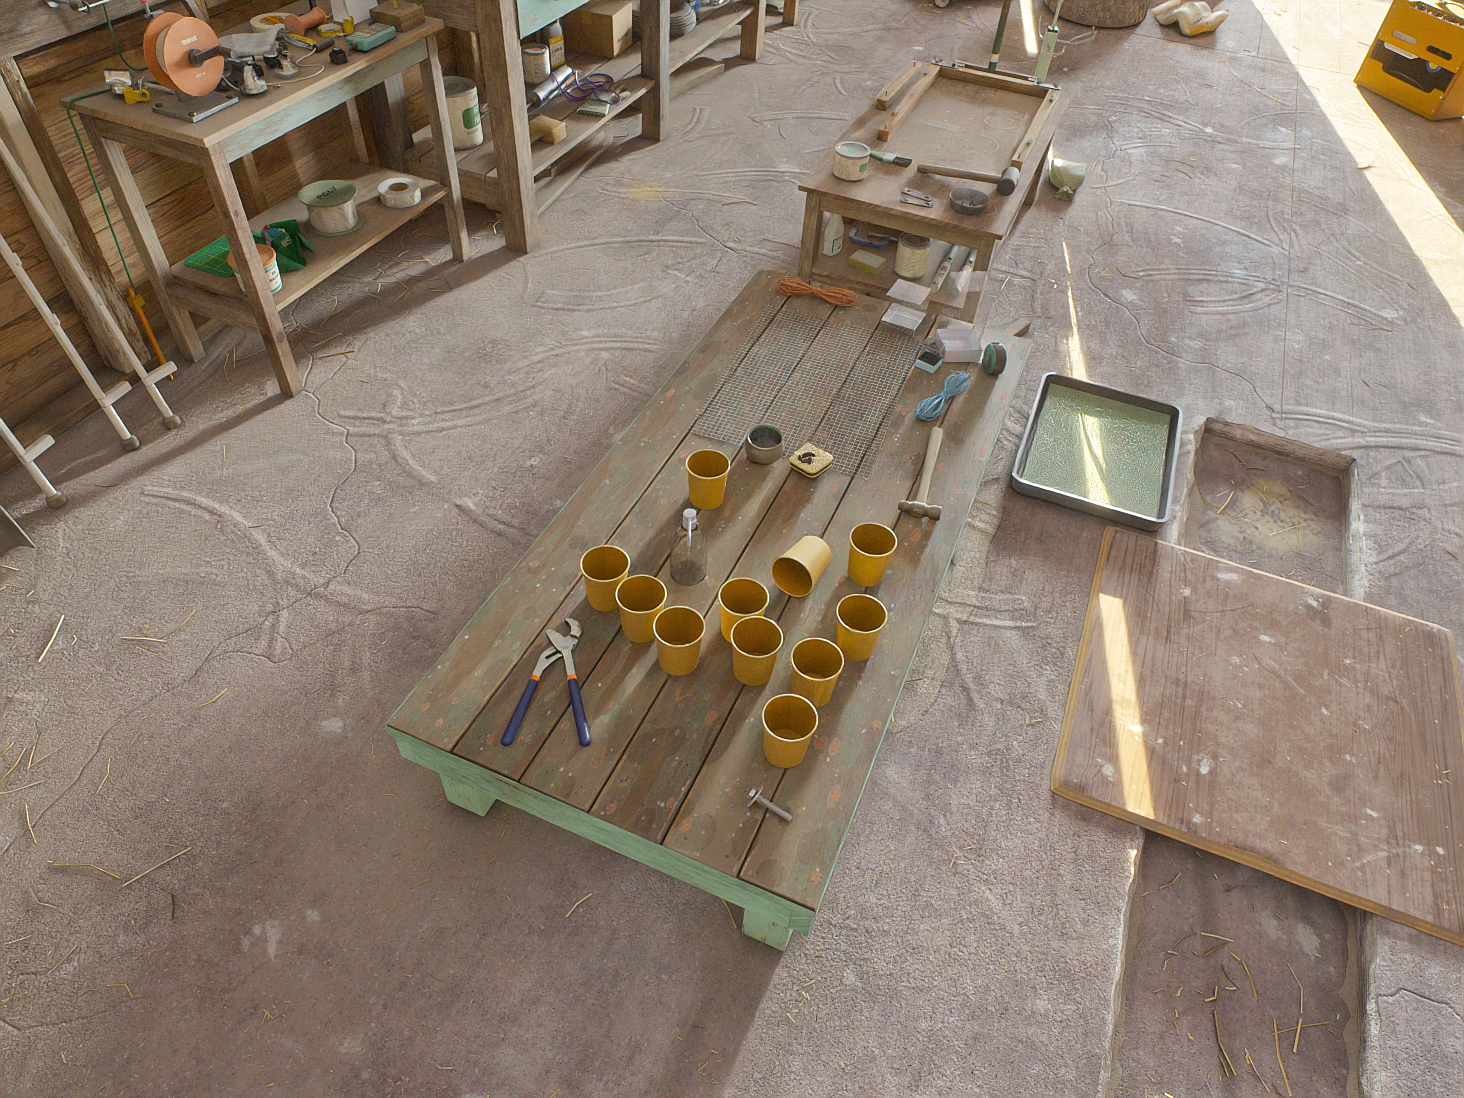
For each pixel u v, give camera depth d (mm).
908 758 2120
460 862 1901
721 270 3484
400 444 2742
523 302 3272
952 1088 1670
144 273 2870
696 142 4203
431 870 1887
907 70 3686
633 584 1890
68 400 2734
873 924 1861
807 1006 1750
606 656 1871
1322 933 1964
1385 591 2552
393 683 2183
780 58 4937
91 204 2653
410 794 1996
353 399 2868
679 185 3919
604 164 4011
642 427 2354
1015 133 3430
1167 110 4739
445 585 2390
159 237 2878
